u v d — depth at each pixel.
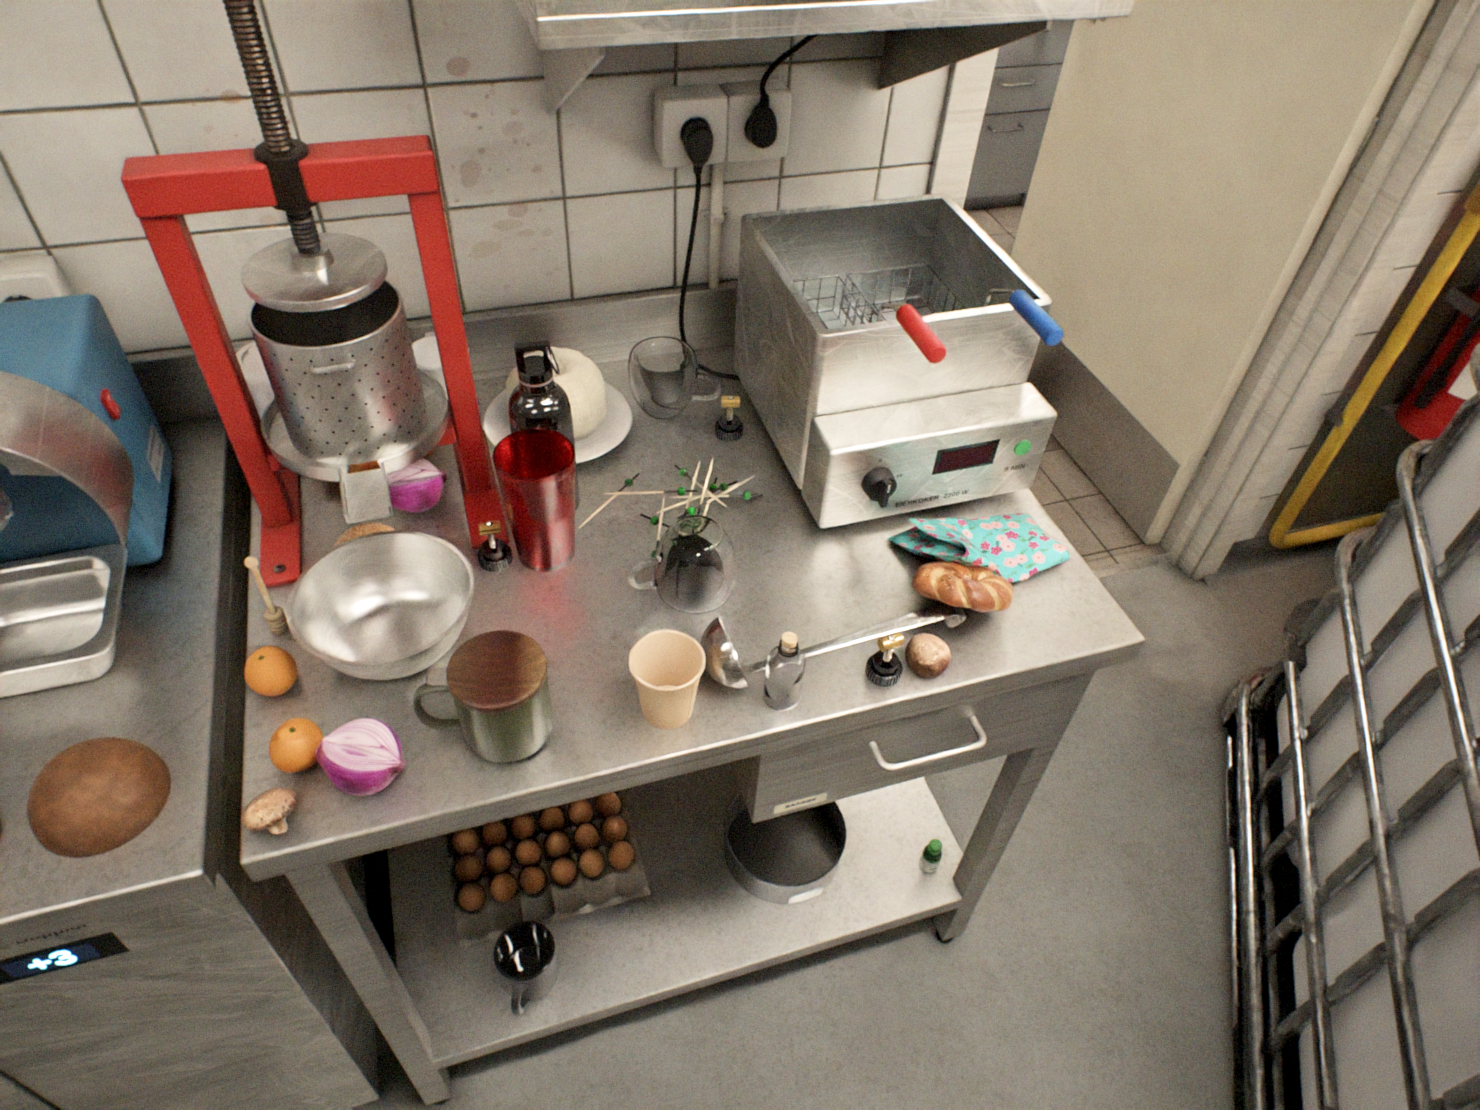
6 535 1.019
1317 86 1.816
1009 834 1.489
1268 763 1.962
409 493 1.156
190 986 1.037
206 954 1.003
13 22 0.968
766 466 1.300
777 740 1.020
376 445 1.062
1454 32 1.597
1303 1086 1.456
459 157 1.192
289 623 0.976
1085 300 2.580
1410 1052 1.161
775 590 1.144
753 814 1.138
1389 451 2.344
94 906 0.855
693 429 1.347
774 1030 1.656
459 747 0.974
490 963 1.514
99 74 1.020
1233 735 2.107
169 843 0.888
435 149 1.179
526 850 1.588
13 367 0.962
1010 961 1.759
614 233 1.326
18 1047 1.015
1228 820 1.970
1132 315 2.417
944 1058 1.638
